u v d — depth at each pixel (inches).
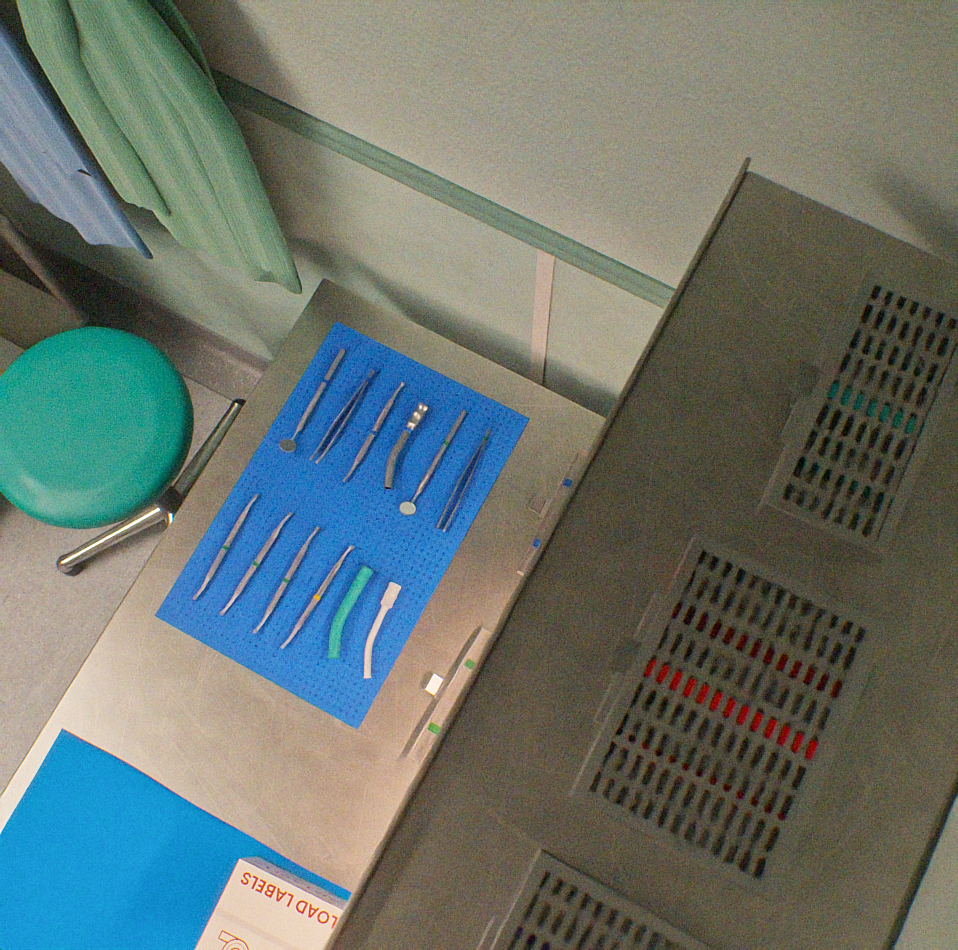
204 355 100.77
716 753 27.90
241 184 53.93
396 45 43.48
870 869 28.16
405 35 42.57
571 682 29.51
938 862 27.83
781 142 37.20
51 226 92.63
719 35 34.21
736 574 29.08
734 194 33.30
